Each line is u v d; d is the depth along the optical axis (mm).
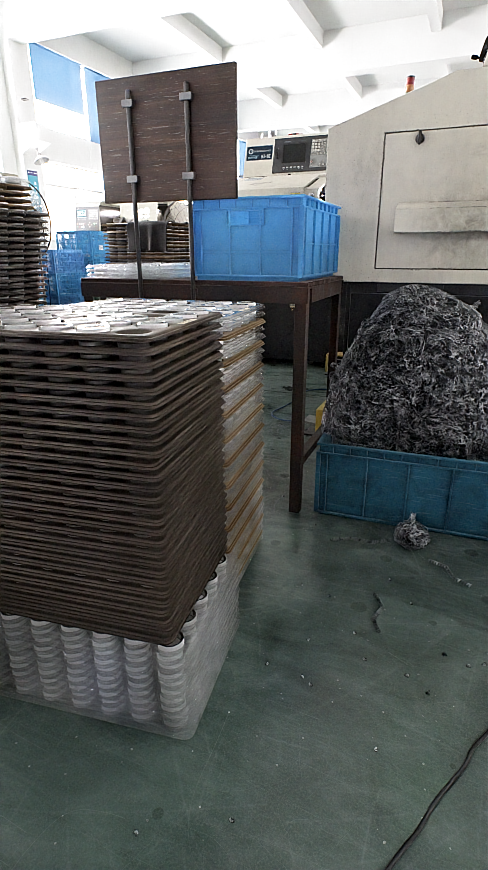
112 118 1312
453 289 1567
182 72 1213
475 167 1424
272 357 3399
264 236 1283
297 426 1393
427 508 1357
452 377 1308
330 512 1452
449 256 1517
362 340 1400
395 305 1375
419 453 1345
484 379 1299
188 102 1222
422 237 1529
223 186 1261
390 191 1524
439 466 1309
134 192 1341
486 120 1381
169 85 1233
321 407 2053
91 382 657
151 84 1248
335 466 1409
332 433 1438
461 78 1374
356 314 1703
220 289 1348
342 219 1600
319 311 3181
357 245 1607
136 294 1447
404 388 1327
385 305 1407
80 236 6045
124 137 1316
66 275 5660
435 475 1321
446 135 1427
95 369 650
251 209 1267
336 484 1425
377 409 1353
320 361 3279
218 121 1217
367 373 1370
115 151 1337
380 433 1351
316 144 3226
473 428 1285
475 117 1388
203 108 1221
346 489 1419
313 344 3262
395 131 1471
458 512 1332
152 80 1245
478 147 1407
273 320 3316
